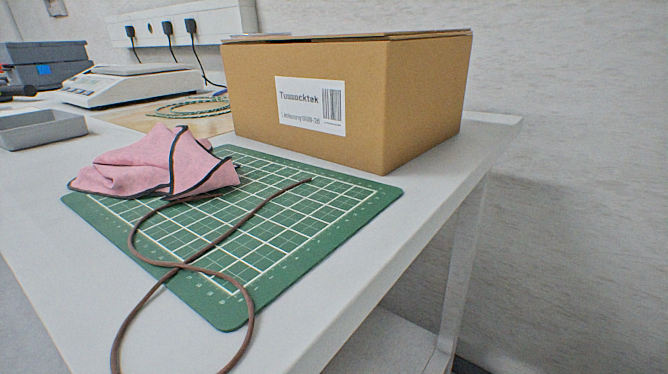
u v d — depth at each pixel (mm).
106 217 300
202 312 190
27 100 1015
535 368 862
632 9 514
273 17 969
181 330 182
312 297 201
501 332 885
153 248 251
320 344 178
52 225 296
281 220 282
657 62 519
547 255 735
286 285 208
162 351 170
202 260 235
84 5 1736
